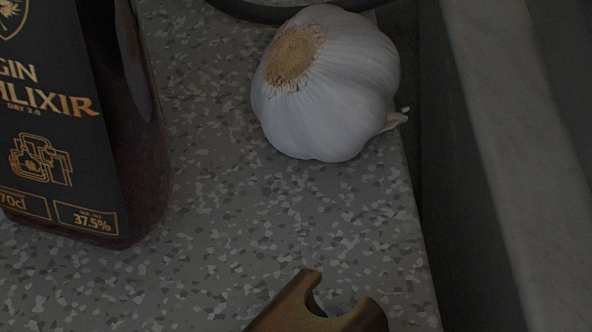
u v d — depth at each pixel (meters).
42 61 0.370
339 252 0.418
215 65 0.485
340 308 0.403
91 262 0.424
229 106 0.469
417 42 0.729
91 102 0.377
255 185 0.441
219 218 0.432
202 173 0.447
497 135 0.518
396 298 0.403
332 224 0.426
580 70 0.462
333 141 0.420
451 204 0.628
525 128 0.519
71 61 0.366
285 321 0.353
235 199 0.438
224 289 0.412
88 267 0.423
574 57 0.469
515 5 0.571
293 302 0.357
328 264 0.415
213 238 0.427
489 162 0.510
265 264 0.417
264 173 0.445
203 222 0.432
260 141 0.455
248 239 0.425
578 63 0.464
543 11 0.511
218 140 0.458
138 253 0.425
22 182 0.413
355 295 0.405
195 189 0.442
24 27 0.363
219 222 0.431
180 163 0.452
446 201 0.647
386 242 0.419
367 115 0.416
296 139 0.425
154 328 0.404
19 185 0.415
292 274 0.413
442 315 0.731
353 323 0.350
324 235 0.423
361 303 0.354
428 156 0.702
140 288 0.415
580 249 0.475
